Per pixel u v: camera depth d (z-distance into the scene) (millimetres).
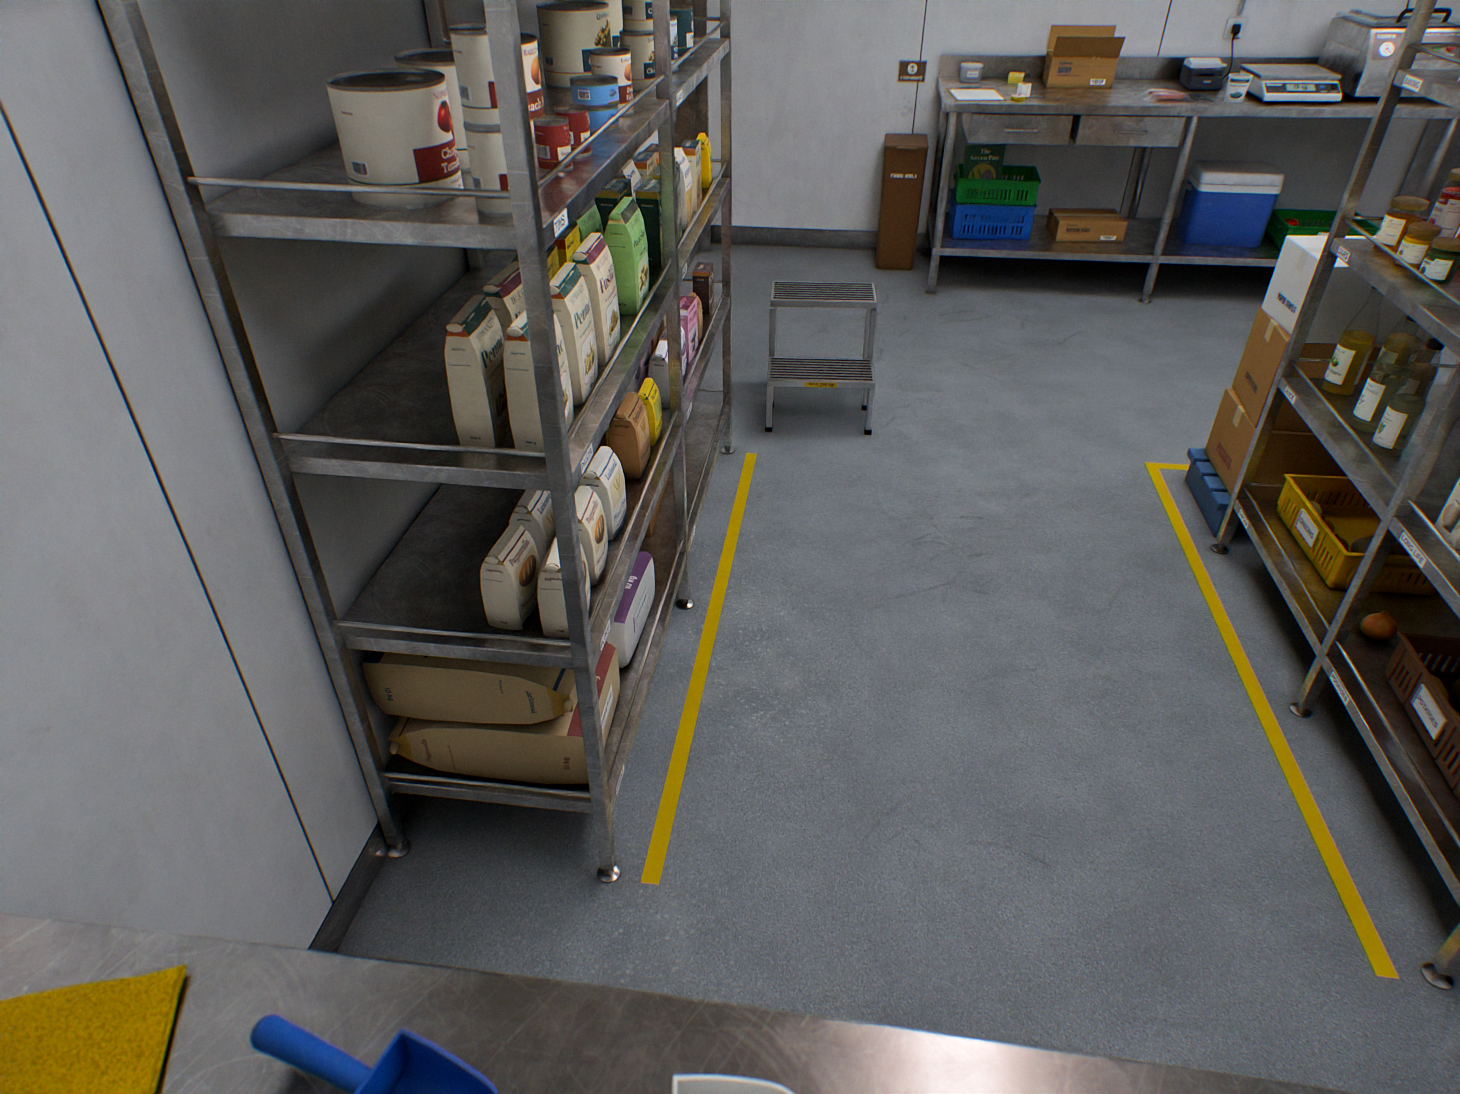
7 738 1076
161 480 1283
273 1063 810
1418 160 4706
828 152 5121
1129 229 4895
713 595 2776
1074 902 1943
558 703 1791
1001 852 2041
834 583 2823
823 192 5244
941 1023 1739
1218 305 4650
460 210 1296
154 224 1236
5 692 1069
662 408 2463
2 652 1061
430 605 1792
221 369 1385
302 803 1691
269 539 1531
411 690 1820
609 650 2056
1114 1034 1724
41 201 1072
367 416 1613
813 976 1812
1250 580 2831
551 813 2129
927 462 3411
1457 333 1885
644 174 2414
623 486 1986
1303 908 1934
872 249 5386
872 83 4900
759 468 3380
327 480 1688
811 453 3468
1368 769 2234
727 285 3081
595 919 1912
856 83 4911
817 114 5020
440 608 1785
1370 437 2320
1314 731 2332
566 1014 842
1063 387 3912
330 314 1658
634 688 2103
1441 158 4168
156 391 1260
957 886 1973
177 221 1265
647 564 2320
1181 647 2585
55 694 1136
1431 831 1849
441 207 1308
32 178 1058
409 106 1236
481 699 1801
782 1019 838
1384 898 1954
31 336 1066
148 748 1297
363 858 1936
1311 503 2685
